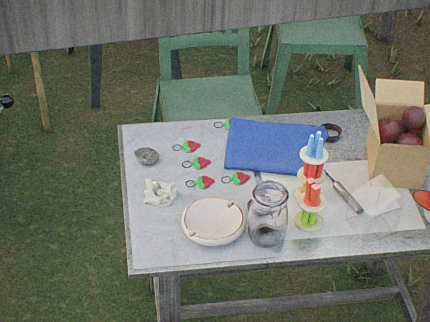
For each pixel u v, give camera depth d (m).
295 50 3.432
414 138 2.307
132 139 2.457
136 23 0.996
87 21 0.978
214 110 3.067
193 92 3.145
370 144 2.377
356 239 2.169
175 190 2.275
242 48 3.175
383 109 2.381
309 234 2.179
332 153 2.433
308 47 3.424
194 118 3.020
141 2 0.978
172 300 2.234
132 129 2.493
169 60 3.152
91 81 3.665
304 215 2.176
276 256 2.117
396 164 2.263
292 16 1.045
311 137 2.137
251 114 3.044
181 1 0.990
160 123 2.518
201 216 2.192
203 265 2.088
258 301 2.712
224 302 2.706
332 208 2.255
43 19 0.962
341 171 2.372
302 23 3.550
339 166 2.389
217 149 2.431
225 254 2.114
